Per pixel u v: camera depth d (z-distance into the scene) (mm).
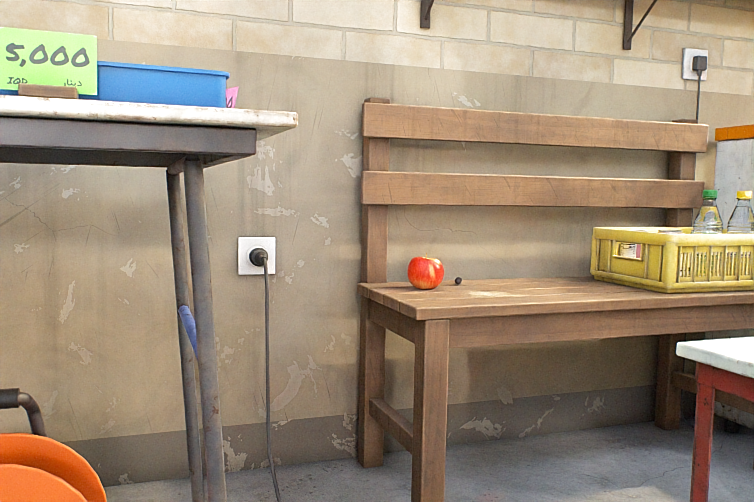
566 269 1818
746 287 1542
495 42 1686
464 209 1700
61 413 1427
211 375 801
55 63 649
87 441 1449
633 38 1823
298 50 1524
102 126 671
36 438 956
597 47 1787
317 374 1609
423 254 1673
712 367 851
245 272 1520
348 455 1655
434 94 1644
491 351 1764
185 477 1526
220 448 814
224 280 1516
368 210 1536
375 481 1523
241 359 1545
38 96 632
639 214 1883
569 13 1750
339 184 1585
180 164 848
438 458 1278
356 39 1567
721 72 1934
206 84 730
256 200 1523
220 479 816
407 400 1695
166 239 1466
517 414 1808
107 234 1425
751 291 1533
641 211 1884
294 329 1580
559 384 1845
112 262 1433
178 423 1510
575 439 1809
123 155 1174
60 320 1410
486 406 1774
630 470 1611
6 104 620
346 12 1553
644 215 1889
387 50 1594
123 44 1402
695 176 1937
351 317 1625
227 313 1525
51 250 1392
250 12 1481
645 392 1948
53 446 964
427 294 1395
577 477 1565
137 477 1491
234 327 1533
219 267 1509
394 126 1519
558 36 1745
